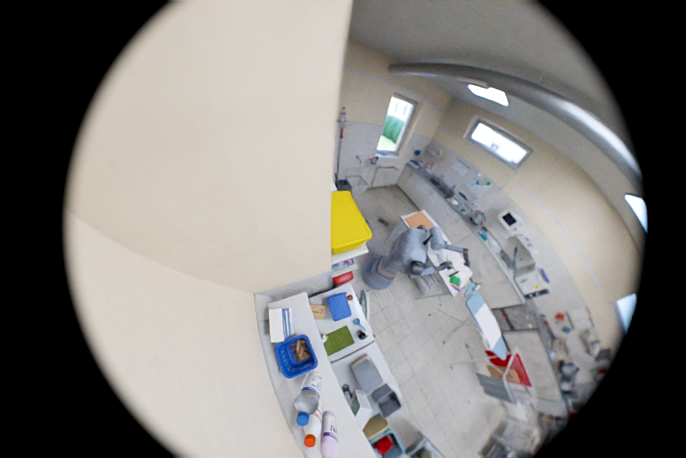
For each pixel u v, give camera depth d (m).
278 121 0.090
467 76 0.604
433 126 2.480
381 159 2.871
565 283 0.755
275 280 0.417
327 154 0.141
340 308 0.903
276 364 0.351
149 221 0.069
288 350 0.424
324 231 0.284
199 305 0.176
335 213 0.645
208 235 0.141
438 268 1.219
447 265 1.203
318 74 0.070
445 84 1.386
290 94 0.076
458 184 2.580
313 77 0.071
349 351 0.801
